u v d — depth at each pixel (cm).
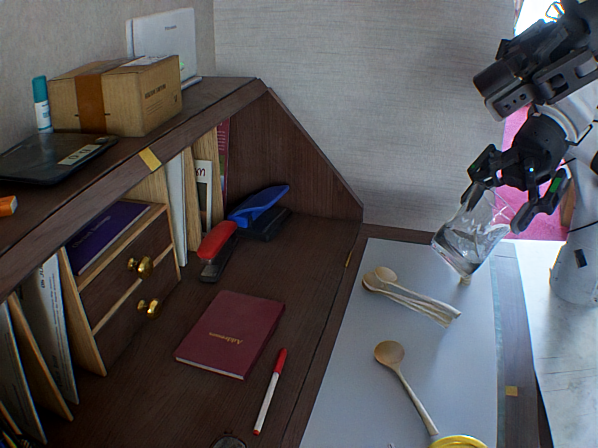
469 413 53.3
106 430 50.7
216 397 57.1
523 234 236.0
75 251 58.7
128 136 59.9
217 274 79.8
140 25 67.7
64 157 49.4
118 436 50.2
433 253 86.0
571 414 67.8
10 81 57.4
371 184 131.2
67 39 68.5
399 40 110.6
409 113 118.8
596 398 69.6
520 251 116.4
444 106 115.2
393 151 124.9
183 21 79.9
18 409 46.4
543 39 34.6
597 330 86.6
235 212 91.3
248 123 93.8
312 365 62.4
